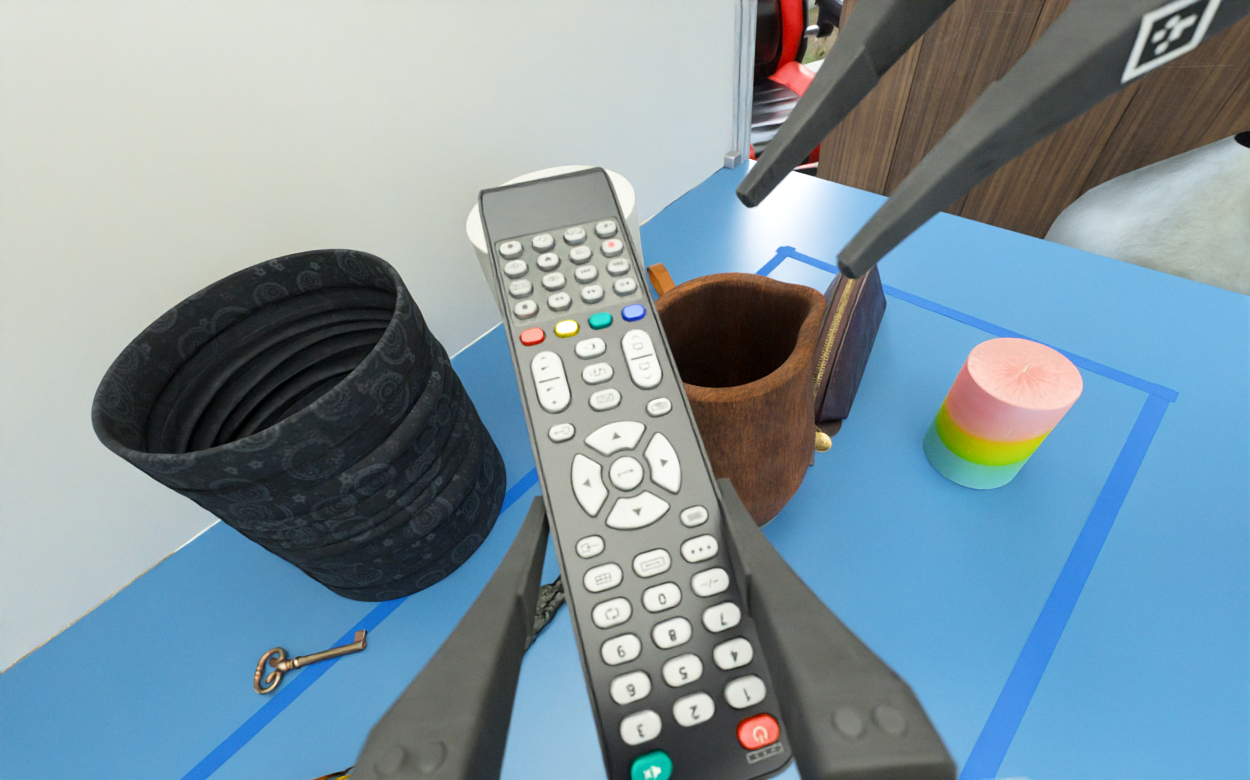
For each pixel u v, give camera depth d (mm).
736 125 745
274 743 351
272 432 255
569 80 524
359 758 80
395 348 298
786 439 310
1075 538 369
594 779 315
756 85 1717
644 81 595
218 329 366
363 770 78
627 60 564
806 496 417
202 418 364
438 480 356
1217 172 647
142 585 443
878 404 465
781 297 318
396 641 384
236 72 343
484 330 598
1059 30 97
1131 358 462
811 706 80
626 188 375
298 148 387
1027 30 889
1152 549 357
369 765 78
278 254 410
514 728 338
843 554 383
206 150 350
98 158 316
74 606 424
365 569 360
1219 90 775
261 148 371
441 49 425
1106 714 303
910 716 77
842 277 455
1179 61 786
